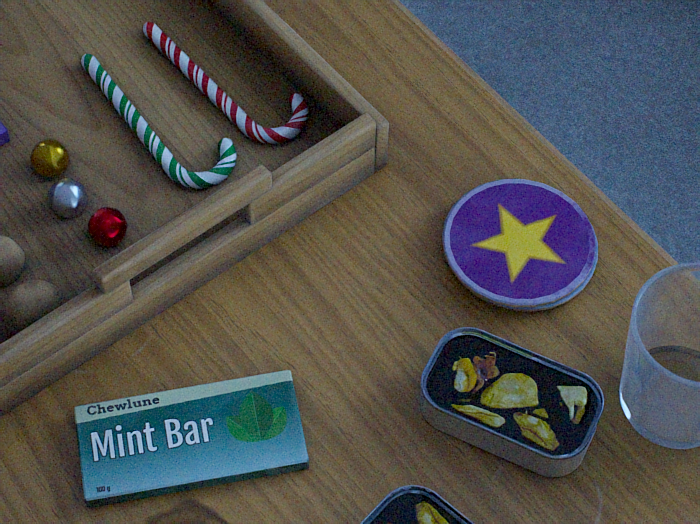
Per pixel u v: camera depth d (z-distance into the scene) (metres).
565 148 1.584
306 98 1.055
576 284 0.965
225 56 1.075
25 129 1.040
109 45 1.080
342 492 0.908
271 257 0.996
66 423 0.931
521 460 0.909
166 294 0.961
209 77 1.054
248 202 0.950
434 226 1.010
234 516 0.899
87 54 1.062
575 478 0.913
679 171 1.569
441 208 1.018
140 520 0.898
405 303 0.978
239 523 0.897
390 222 1.011
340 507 0.903
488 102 1.066
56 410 0.936
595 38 1.664
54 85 1.060
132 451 0.908
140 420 0.919
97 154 1.029
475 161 1.039
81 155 1.028
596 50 1.655
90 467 0.902
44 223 0.998
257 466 0.903
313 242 1.003
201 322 0.970
